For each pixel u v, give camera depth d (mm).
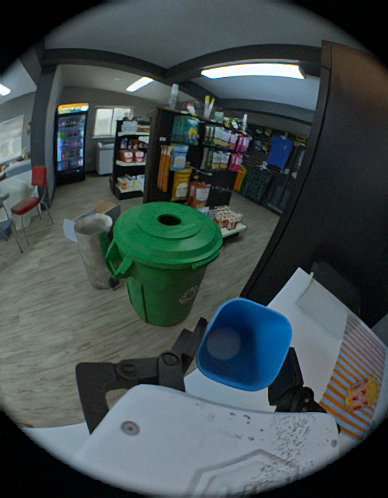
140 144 2420
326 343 240
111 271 738
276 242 760
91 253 976
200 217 950
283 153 2792
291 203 649
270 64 735
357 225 431
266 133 2975
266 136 3088
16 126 1313
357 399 79
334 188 475
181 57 1161
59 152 2410
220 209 2176
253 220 2966
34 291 914
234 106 2354
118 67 1199
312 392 51
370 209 369
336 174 450
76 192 2638
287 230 699
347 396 109
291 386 61
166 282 725
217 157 1492
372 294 393
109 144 3580
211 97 2371
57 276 1141
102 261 1059
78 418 337
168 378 56
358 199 403
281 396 62
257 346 135
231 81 1620
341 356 202
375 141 253
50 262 1228
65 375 547
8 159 1638
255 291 934
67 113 1911
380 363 141
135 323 1055
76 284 1156
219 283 1557
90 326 917
